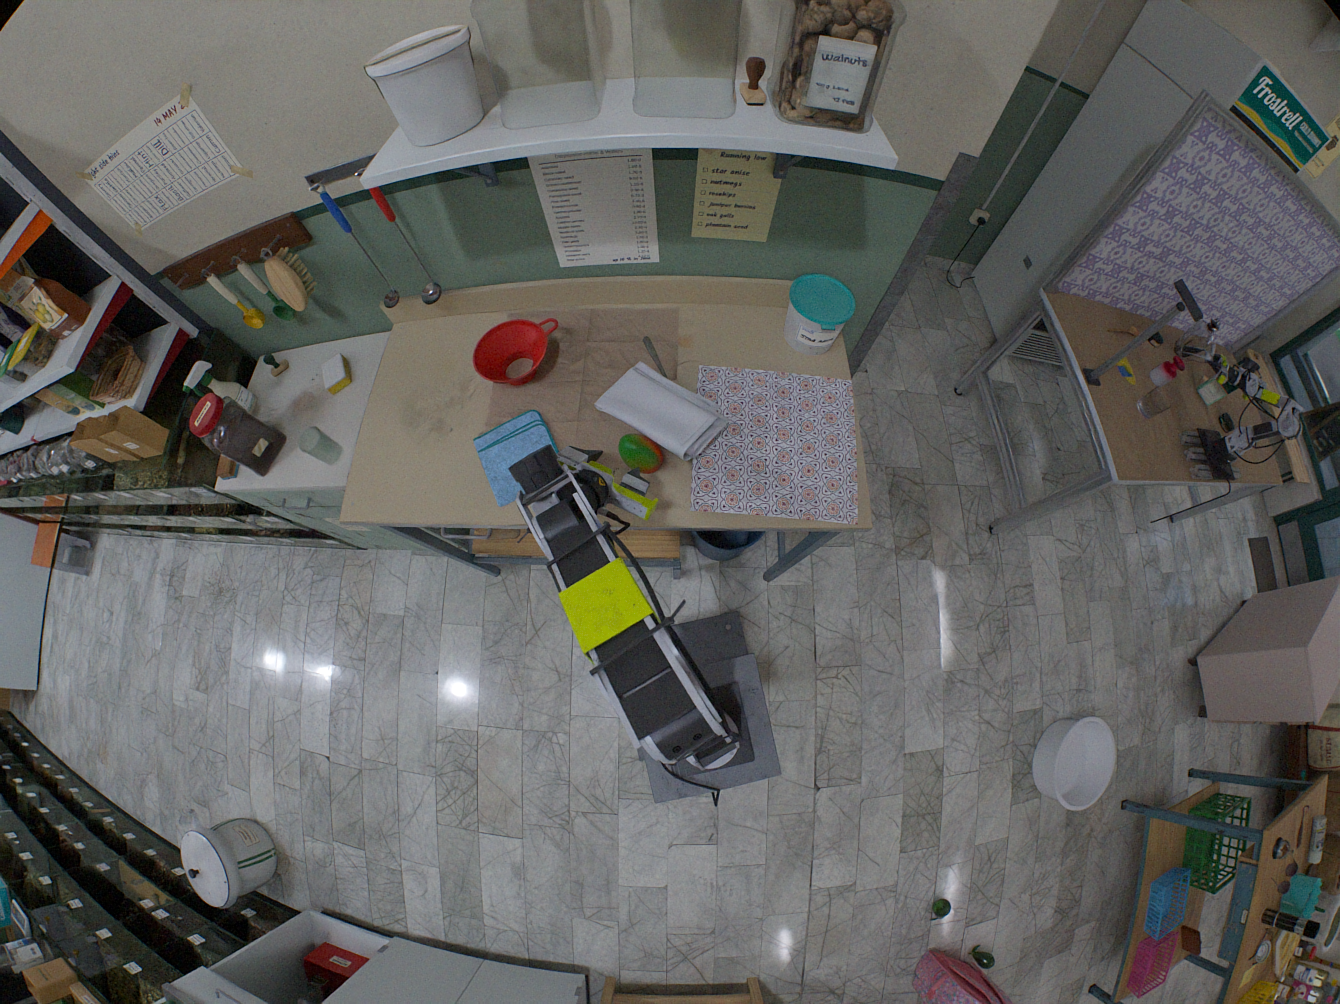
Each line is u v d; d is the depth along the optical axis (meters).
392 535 1.349
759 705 0.734
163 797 1.266
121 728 1.345
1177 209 0.711
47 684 1.345
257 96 0.355
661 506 0.811
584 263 0.843
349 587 1.619
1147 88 0.654
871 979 1.163
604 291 0.903
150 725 1.374
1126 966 0.875
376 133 0.493
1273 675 0.939
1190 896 0.929
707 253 0.821
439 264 0.808
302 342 0.982
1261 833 0.576
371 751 1.435
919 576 1.632
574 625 0.383
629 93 0.451
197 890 0.894
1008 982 1.086
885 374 1.890
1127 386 1.086
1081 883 1.203
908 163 0.570
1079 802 1.221
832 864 1.329
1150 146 0.759
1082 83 0.893
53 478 0.882
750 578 1.636
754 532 1.574
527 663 1.549
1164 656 1.486
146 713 1.391
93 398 0.598
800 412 0.864
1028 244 1.561
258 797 1.335
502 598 1.615
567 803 1.407
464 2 0.328
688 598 1.617
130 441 0.636
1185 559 1.625
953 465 1.765
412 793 1.395
